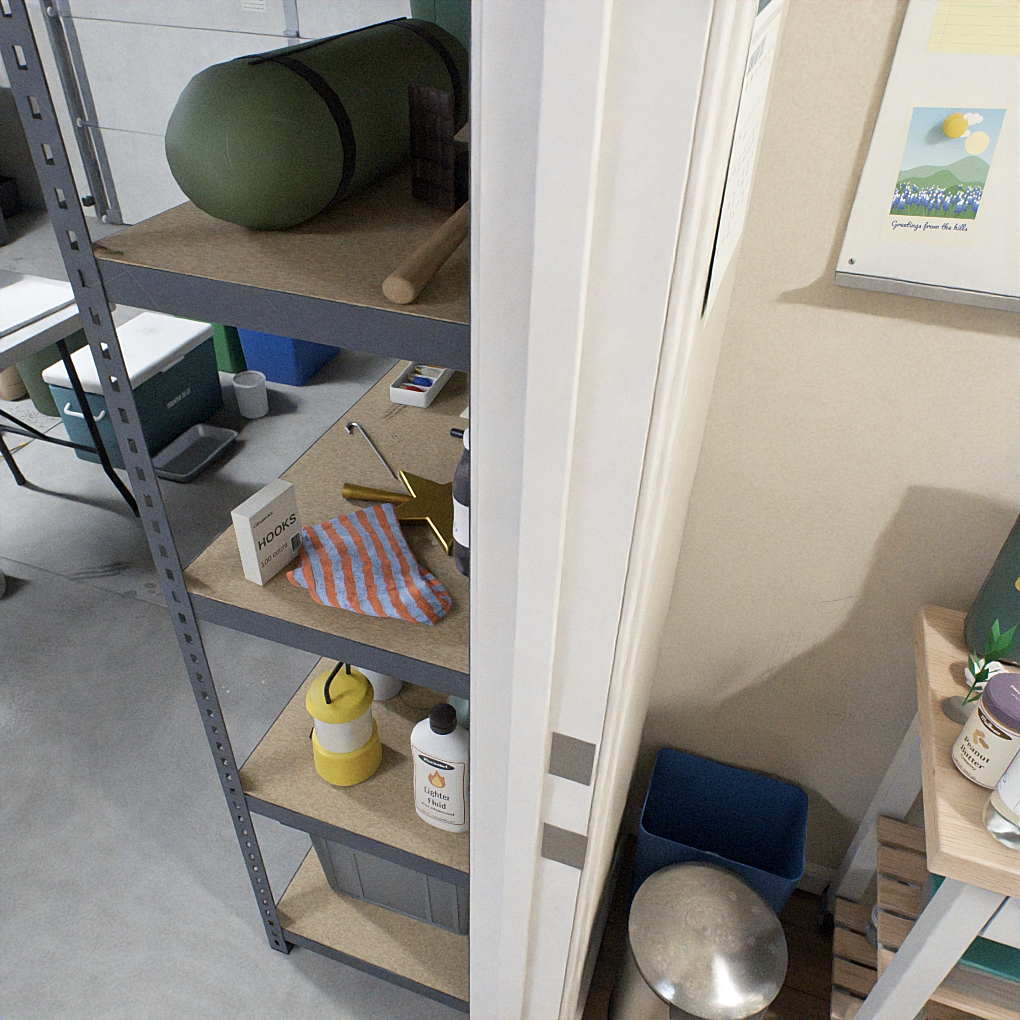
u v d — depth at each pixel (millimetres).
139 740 2004
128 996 1545
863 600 1308
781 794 1594
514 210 471
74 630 2288
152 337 2976
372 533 1091
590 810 785
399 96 918
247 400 3163
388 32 979
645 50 403
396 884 1496
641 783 1754
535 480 561
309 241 834
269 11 3941
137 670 2180
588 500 570
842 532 1252
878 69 911
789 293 1079
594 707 689
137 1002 1538
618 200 448
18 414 3190
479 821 848
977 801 946
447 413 1412
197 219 878
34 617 2324
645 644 1034
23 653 2215
